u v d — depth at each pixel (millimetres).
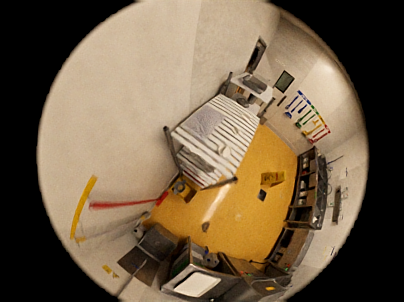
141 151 517
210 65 488
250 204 1754
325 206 863
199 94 665
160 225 1343
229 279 497
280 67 1116
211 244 1356
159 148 688
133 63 169
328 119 979
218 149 578
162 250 1106
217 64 530
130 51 125
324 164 1472
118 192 476
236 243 1393
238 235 1470
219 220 1570
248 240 1428
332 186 895
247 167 2070
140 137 445
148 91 311
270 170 2136
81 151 163
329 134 1139
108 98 182
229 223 1563
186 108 658
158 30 117
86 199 212
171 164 1138
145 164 635
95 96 134
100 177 294
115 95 199
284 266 576
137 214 1014
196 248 1136
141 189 781
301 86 1150
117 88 188
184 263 760
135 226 1156
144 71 227
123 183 494
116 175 404
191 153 874
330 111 811
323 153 1586
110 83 154
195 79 497
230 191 1816
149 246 1040
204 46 314
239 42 439
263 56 1154
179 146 1016
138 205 902
